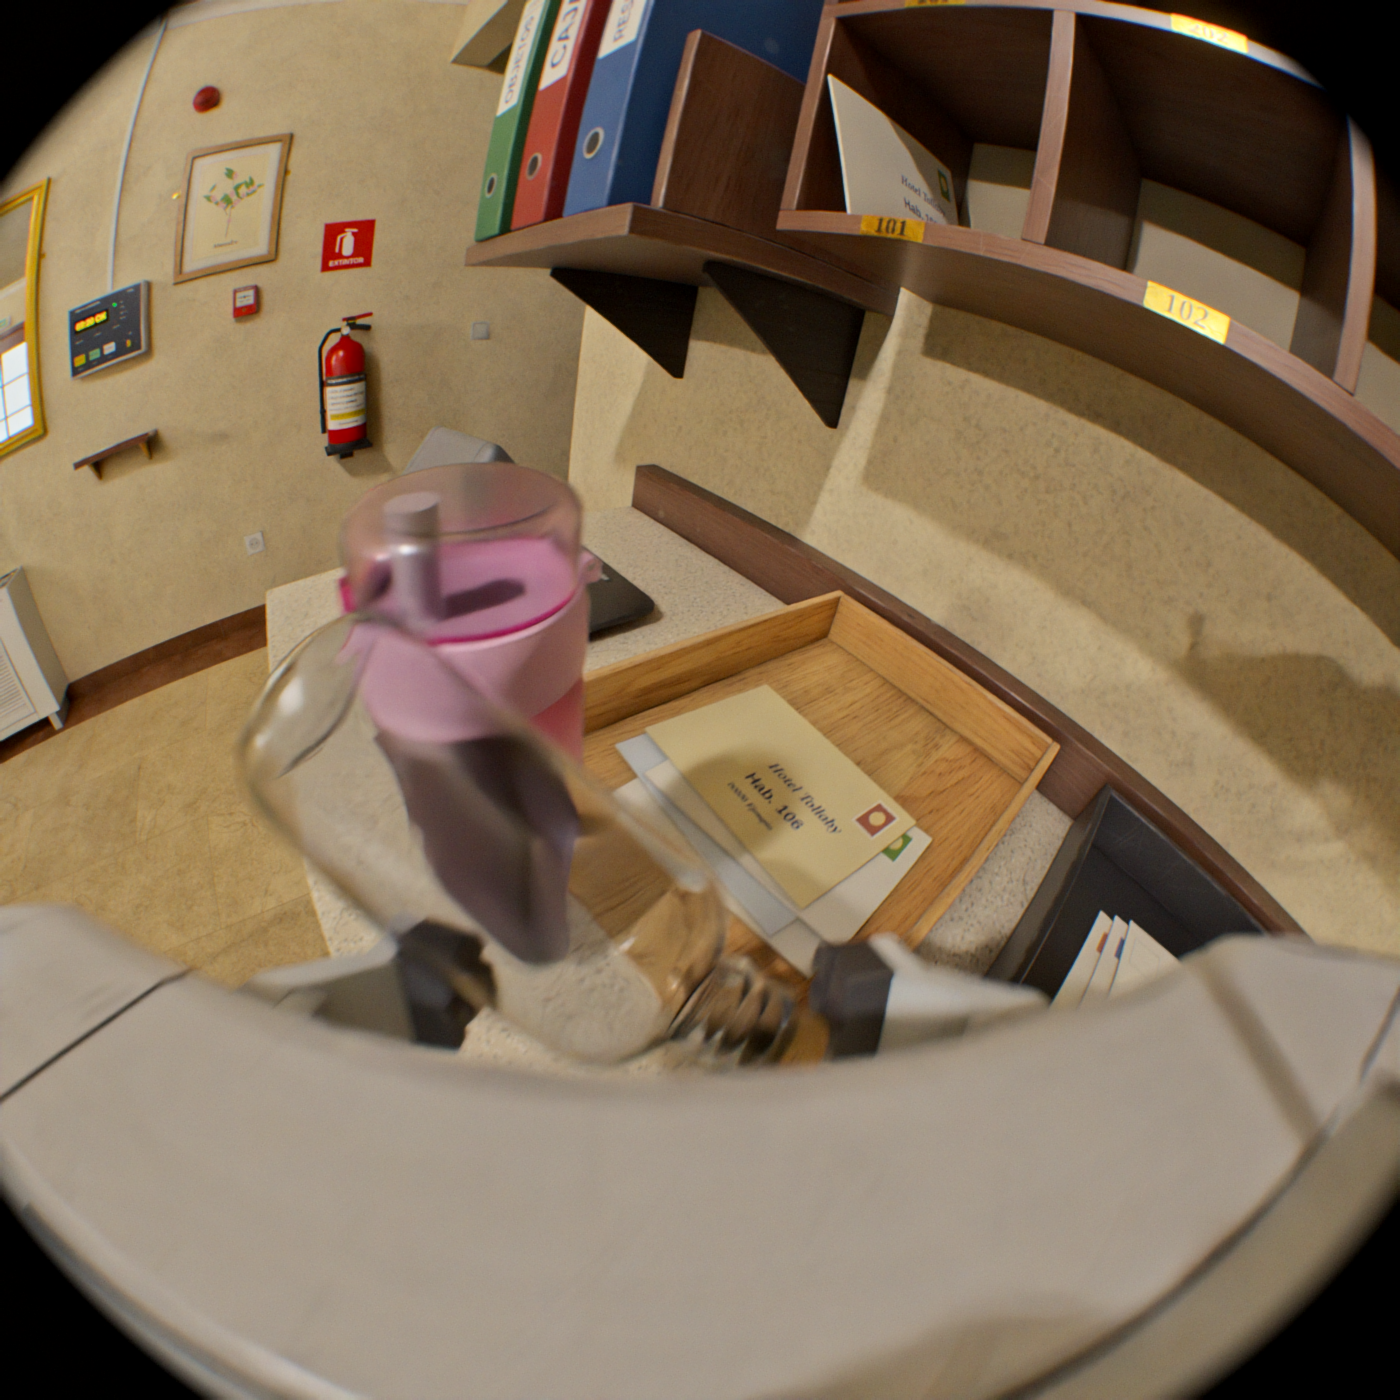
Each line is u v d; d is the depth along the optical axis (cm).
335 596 45.6
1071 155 11.2
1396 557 11.8
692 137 19.4
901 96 18.4
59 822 78.2
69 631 103.0
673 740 36.6
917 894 30.3
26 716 84.5
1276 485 19.8
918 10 9.4
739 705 40.6
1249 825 26.8
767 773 35.6
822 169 20.9
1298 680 21.9
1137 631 32.8
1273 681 23.8
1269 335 15.1
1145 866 31.5
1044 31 6.9
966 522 42.1
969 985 6.7
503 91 23.7
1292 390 8.8
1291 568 20.6
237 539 150.7
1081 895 31.1
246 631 169.6
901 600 49.7
